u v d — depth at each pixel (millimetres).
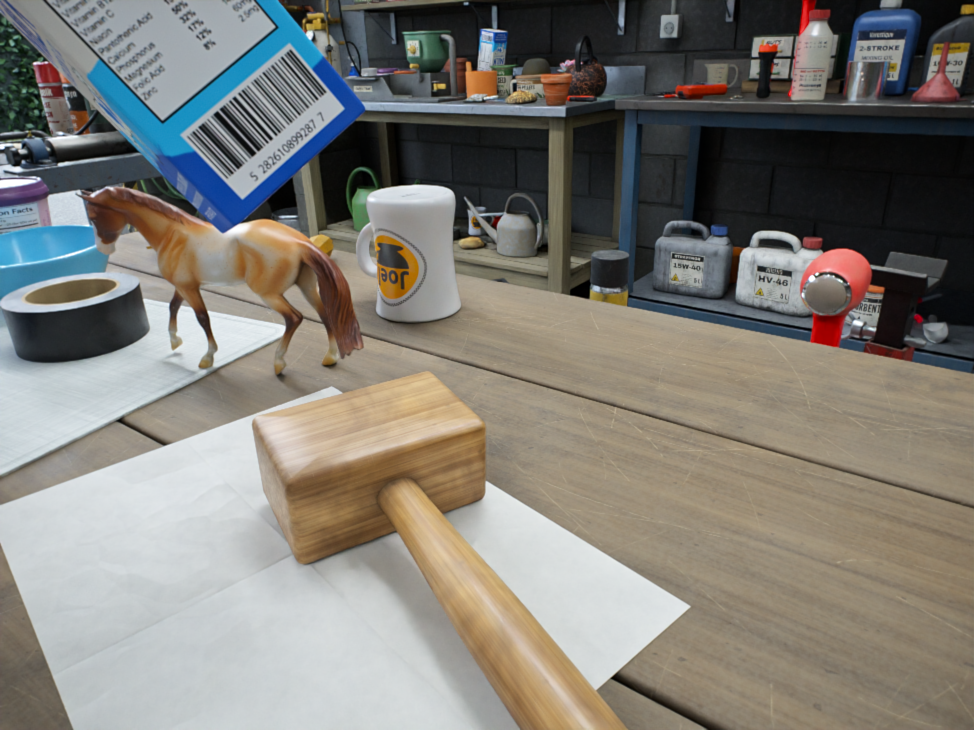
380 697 293
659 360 595
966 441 463
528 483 433
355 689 297
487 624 287
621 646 314
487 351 623
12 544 393
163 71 286
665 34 2711
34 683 305
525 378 572
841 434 476
